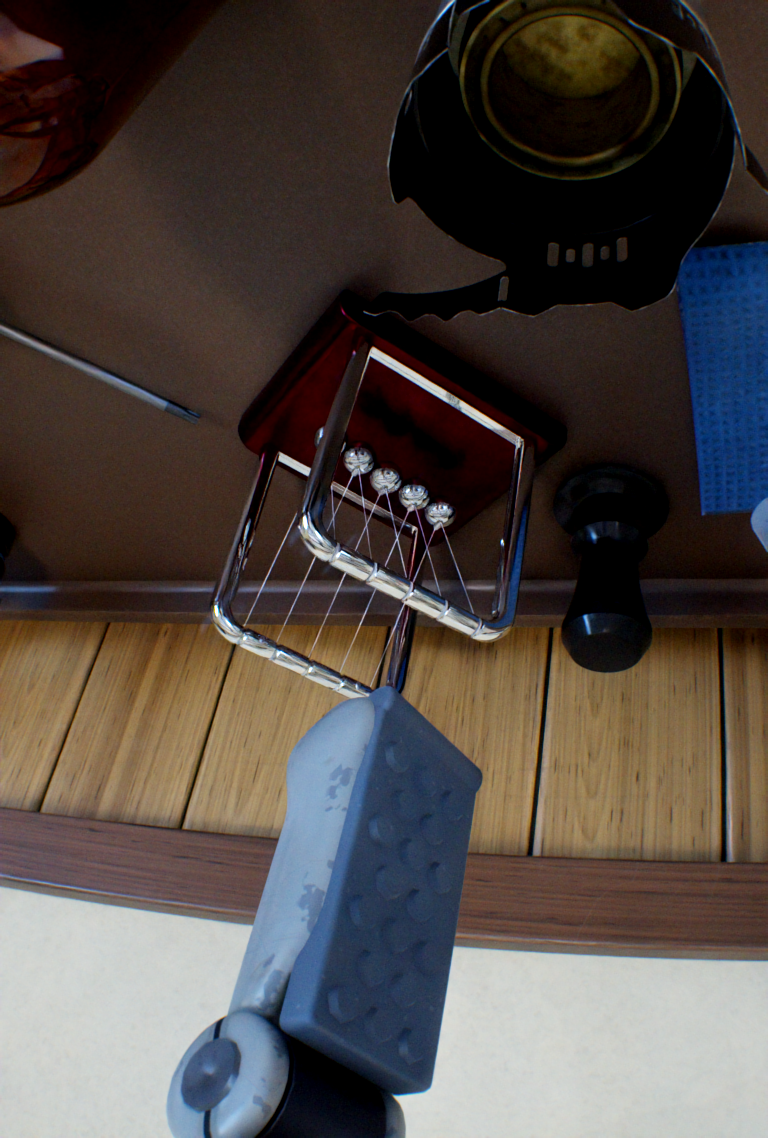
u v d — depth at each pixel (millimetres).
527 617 556
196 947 534
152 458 535
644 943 462
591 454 477
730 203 353
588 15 261
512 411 446
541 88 330
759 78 310
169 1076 487
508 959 493
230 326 450
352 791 85
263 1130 65
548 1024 466
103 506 577
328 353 430
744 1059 430
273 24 327
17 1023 523
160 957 535
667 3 230
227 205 396
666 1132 417
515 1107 442
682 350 416
